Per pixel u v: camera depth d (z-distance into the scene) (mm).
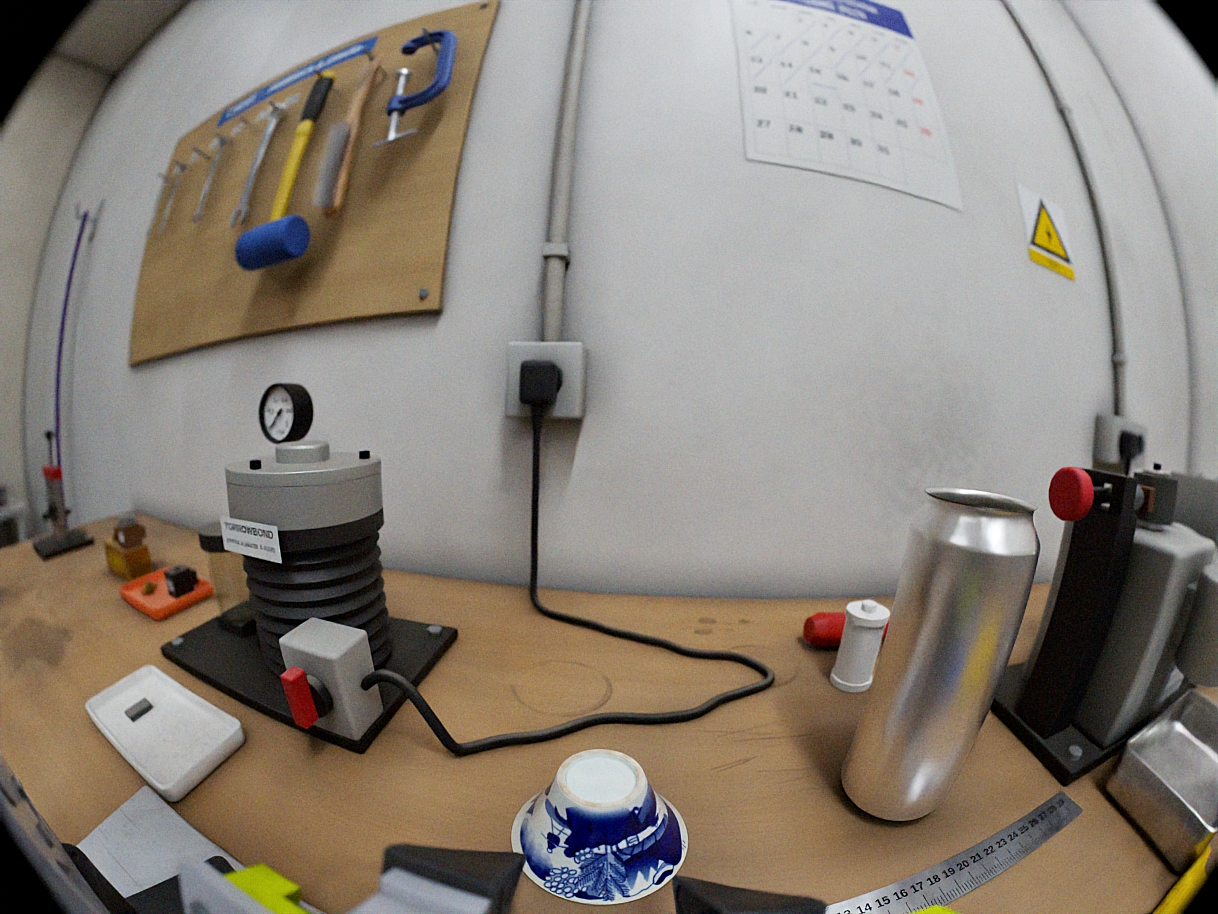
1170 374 370
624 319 443
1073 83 290
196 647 225
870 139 388
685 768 216
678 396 451
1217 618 64
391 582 448
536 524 417
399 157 414
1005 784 149
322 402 475
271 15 368
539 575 486
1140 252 344
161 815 78
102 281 477
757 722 256
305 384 474
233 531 203
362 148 413
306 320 449
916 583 157
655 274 434
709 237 425
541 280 442
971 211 390
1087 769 119
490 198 431
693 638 376
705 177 414
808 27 362
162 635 231
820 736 235
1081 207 357
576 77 381
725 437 453
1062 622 175
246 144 413
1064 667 163
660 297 437
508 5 380
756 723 255
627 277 436
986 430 430
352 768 181
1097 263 370
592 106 407
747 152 405
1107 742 120
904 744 148
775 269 425
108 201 446
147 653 199
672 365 447
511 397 416
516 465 471
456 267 444
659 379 449
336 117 406
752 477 457
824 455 449
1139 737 96
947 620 140
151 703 148
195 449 502
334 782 166
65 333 510
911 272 412
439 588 449
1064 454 423
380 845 136
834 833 155
